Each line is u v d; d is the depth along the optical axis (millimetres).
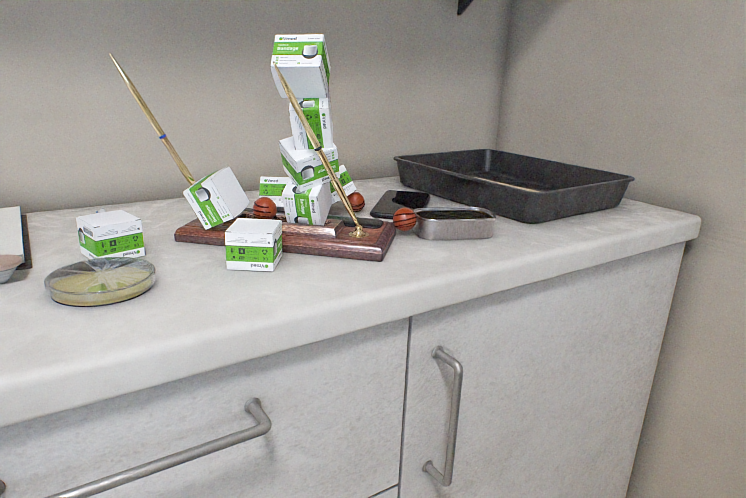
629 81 941
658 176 924
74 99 747
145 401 444
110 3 737
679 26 860
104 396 408
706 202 867
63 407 394
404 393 621
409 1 991
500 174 1095
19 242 584
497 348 685
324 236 624
